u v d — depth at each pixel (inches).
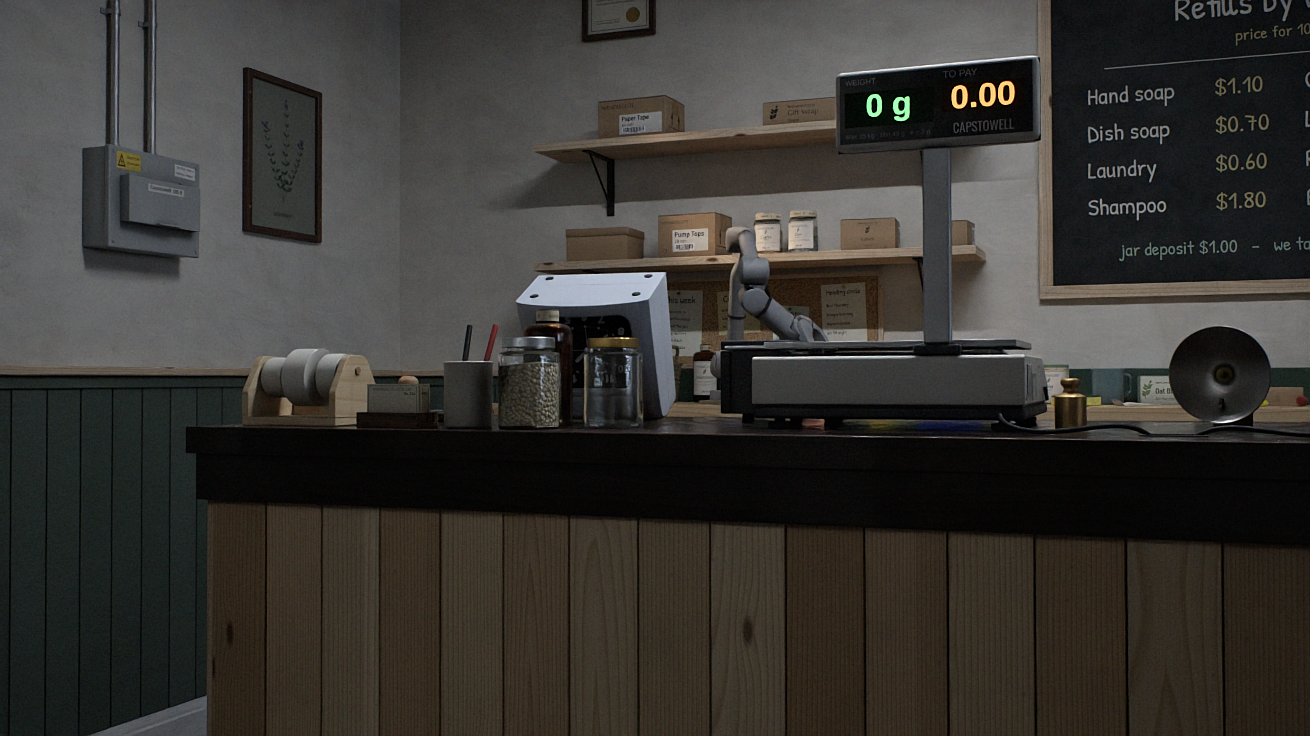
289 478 70.47
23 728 107.98
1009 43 136.02
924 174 63.76
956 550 57.34
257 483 71.29
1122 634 54.68
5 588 106.42
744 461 59.72
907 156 139.91
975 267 136.95
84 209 114.87
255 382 74.64
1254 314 126.66
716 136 139.12
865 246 134.54
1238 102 127.07
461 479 66.37
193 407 127.72
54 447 111.35
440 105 162.41
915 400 63.60
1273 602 52.48
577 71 155.21
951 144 63.12
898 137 63.66
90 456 115.13
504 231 158.62
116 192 114.48
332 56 150.99
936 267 63.44
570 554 64.54
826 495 59.06
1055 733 55.64
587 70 154.70
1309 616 51.98
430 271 162.55
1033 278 134.67
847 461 57.88
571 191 155.23
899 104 63.66
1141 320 130.59
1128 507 54.13
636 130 144.00
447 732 67.08
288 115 142.57
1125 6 131.22
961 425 70.60
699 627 61.88
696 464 60.62
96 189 114.38
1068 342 133.24
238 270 134.89
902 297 139.85
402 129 164.49
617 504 63.02
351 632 69.43
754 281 121.94
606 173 153.51
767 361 66.53
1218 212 127.58
